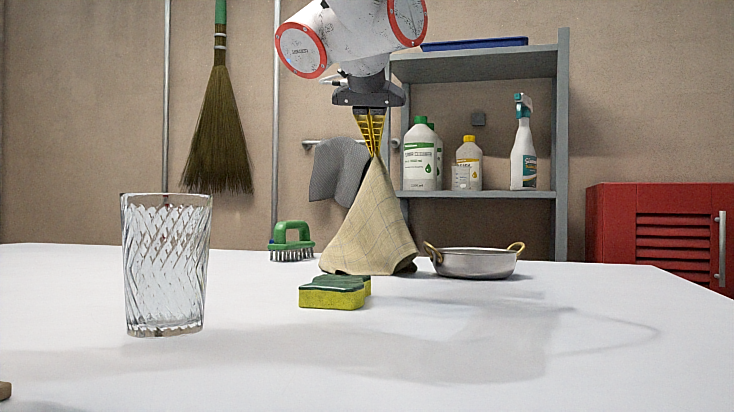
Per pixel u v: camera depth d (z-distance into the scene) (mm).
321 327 528
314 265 1083
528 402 330
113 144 2161
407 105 1801
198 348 445
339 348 451
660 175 1635
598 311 630
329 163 1844
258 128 1992
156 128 2109
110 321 543
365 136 952
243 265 1067
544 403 329
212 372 382
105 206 2168
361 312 606
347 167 1830
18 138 2289
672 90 1629
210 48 2048
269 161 1979
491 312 615
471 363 412
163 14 2105
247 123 2004
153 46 2116
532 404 327
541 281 885
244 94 2009
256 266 1052
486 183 1772
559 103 1406
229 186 1925
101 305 628
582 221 1693
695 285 860
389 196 936
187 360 410
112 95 2164
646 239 1297
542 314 607
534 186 1524
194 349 442
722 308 659
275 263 1111
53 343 455
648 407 324
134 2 2141
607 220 1313
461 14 1799
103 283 802
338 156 1856
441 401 330
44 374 373
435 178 1578
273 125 1888
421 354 435
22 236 2278
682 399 339
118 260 1132
